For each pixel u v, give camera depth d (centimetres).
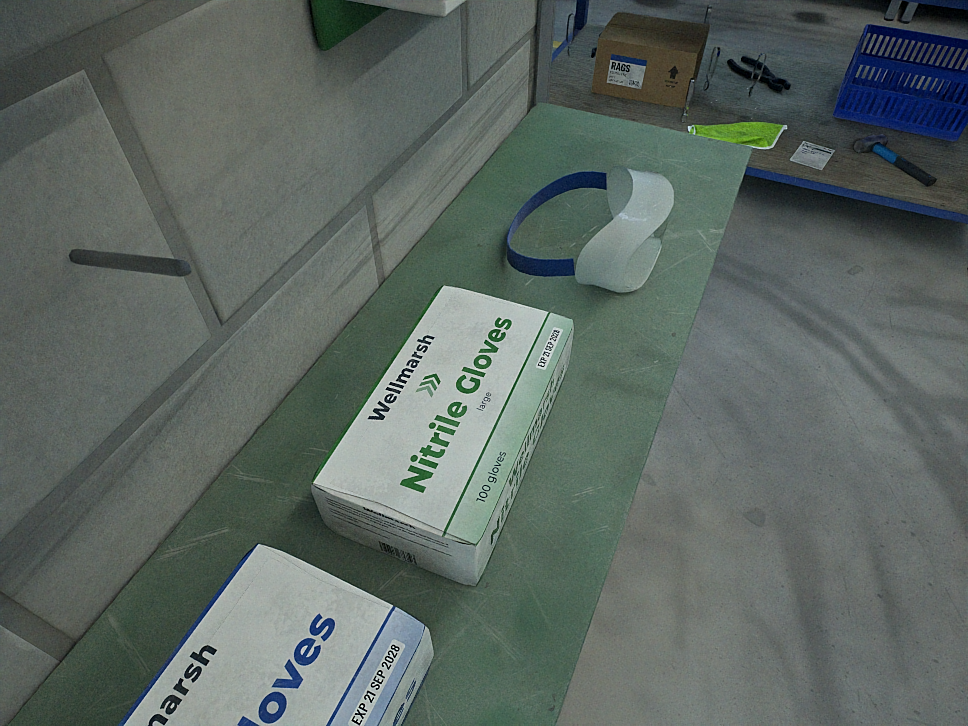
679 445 158.0
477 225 70.3
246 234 44.0
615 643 126.6
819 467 153.6
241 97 39.6
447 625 41.4
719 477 151.9
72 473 37.1
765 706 118.9
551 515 46.7
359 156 53.7
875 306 191.0
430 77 60.5
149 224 36.3
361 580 43.5
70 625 40.5
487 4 66.6
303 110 45.3
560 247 67.6
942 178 199.7
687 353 178.6
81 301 33.8
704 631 128.1
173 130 35.8
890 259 205.7
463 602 42.4
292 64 42.8
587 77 248.1
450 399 45.6
